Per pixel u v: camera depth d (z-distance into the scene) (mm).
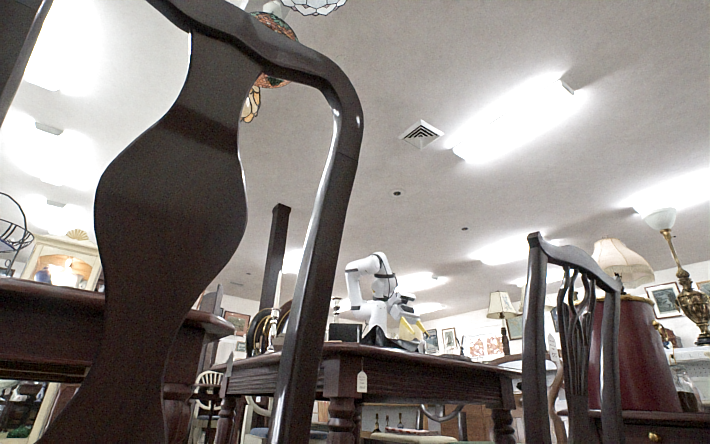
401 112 3683
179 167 403
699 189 4518
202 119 416
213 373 4663
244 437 2026
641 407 1125
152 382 357
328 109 3689
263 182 4933
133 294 362
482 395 1379
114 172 368
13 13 326
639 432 1113
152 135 391
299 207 5499
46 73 3079
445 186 4831
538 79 3247
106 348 342
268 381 1440
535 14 2726
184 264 392
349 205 5383
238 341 9654
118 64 3050
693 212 5126
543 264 820
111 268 355
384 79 3326
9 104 339
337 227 494
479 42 2952
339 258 7243
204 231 409
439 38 2937
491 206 5230
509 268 7329
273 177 4817
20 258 7454
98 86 3274
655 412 1066
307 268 466
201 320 770
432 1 2674
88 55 2982
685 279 2720
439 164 4416
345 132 515
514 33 2869
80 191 4948
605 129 3761
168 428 726
